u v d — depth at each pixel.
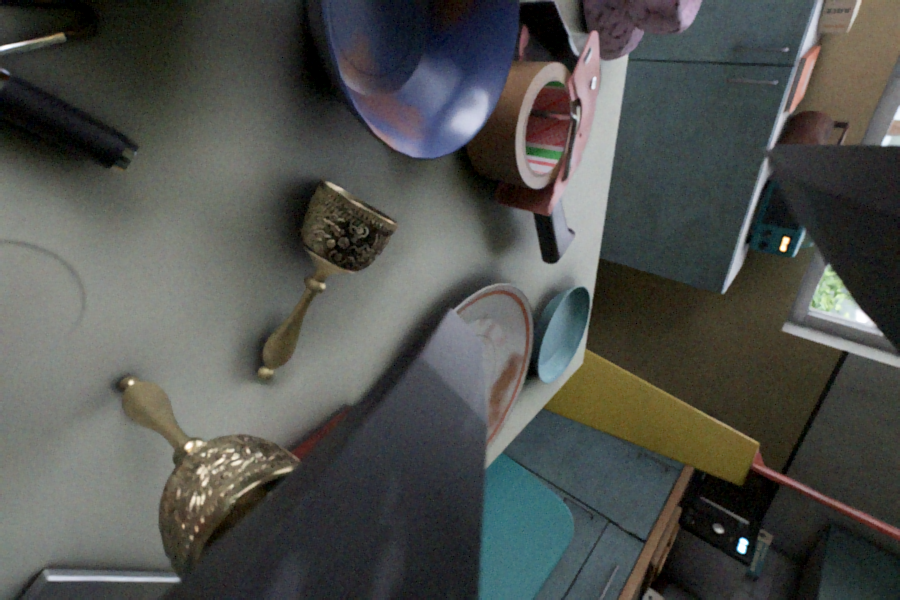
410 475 0.065
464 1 0.310
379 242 0.290
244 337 0.300
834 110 1.552
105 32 0.201
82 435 0.245
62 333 0.224
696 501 2.065
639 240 1.824
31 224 0.203
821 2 1.294
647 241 1.805
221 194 0.260
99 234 0.222
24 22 0.183
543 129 0.438
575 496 1.957
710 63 1.449
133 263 0.237
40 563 0.250
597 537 1.805
